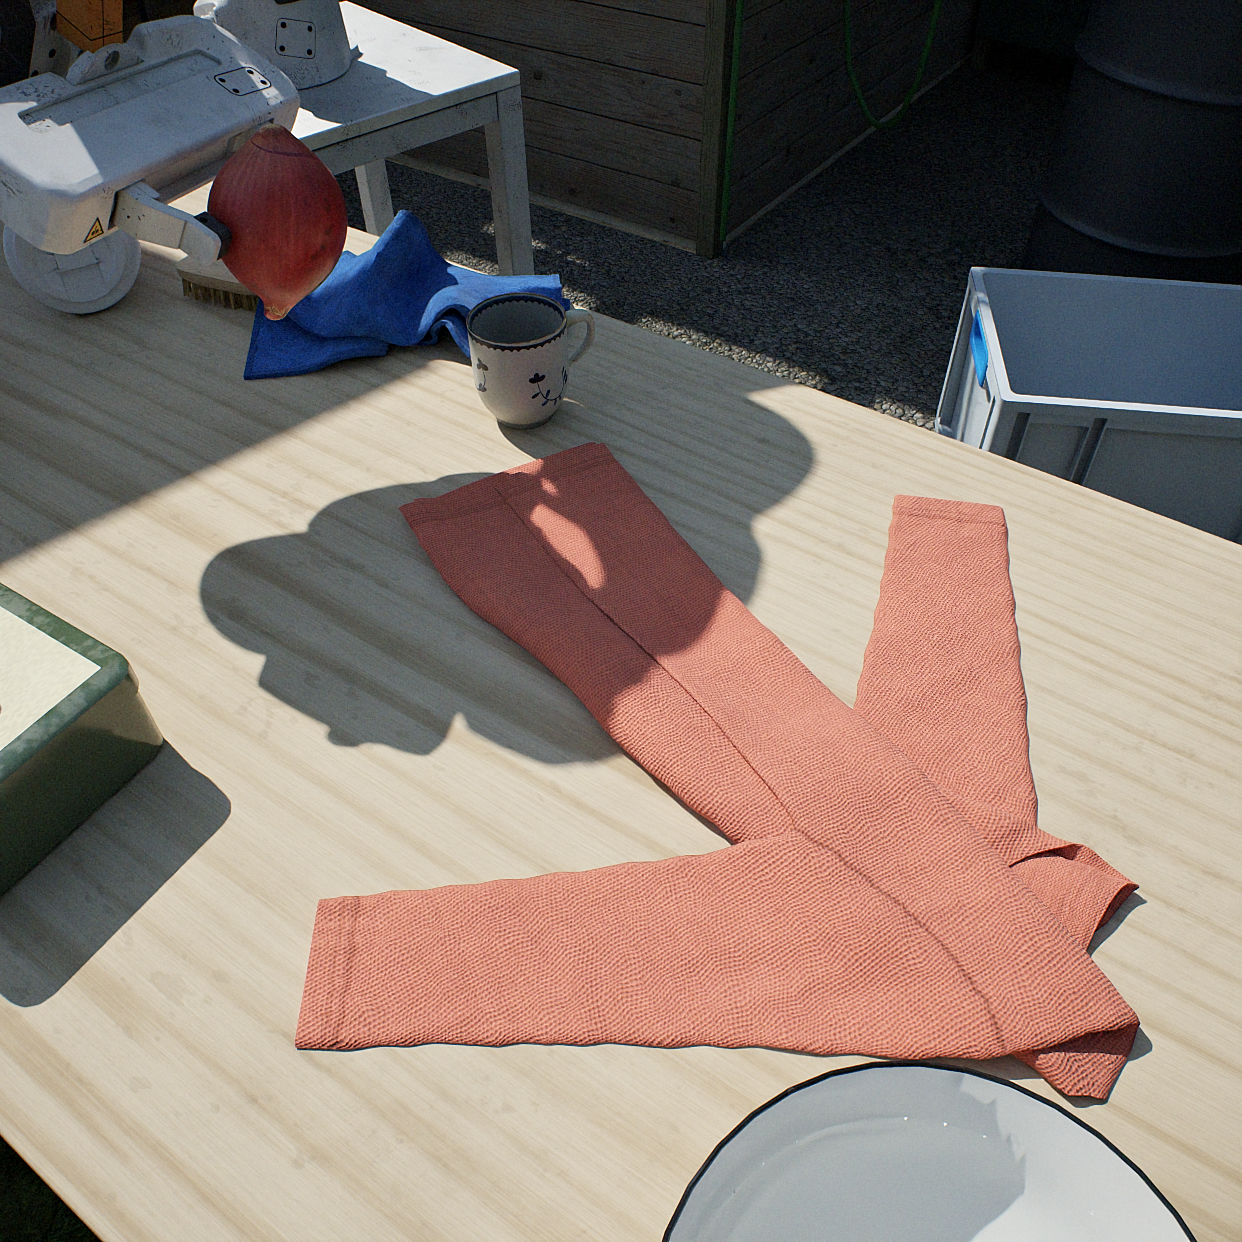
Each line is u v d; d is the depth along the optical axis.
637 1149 0.385
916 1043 0.406
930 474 0.658
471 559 0.591
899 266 2.410
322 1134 0.389
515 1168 0.381
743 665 0.538
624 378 0.735
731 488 0.650
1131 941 0.440
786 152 2.529
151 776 0.503
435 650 0.559
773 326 2.229
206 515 0.637
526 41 2.354
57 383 0.740
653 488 0.651
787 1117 0.332
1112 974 0.430
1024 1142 0.334
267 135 0.508
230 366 0.752
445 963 0.434
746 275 2.383
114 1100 0.397
